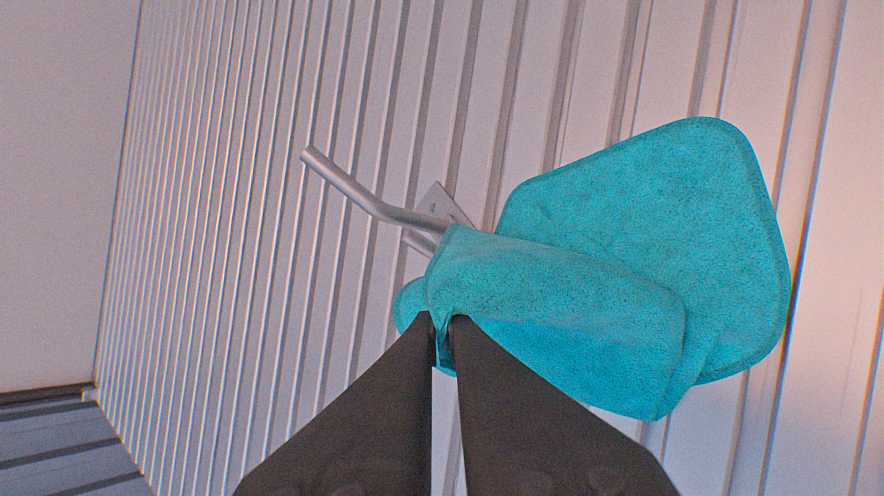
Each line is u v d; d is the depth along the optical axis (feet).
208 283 1.467
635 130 0.586
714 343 0.500
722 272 0.493
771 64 0.493
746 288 0.471
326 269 1.027
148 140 2.049
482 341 0.321
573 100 0.648
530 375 0.262
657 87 0.572
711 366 0.502
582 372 0.558
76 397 2.288
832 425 0.436
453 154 0.816
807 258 0.459
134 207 2.114
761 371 0.508
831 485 0.433
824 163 0.456
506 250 0.439
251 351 1.234
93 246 2.313
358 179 0.974
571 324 0.498
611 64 0.615
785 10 0.488
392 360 0.301
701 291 0.498
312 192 1.092
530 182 0.662
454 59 0.812
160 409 1.675
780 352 0.498
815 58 0.498
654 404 0.499
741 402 0.489
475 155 0.761
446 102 0.817
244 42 1.451
